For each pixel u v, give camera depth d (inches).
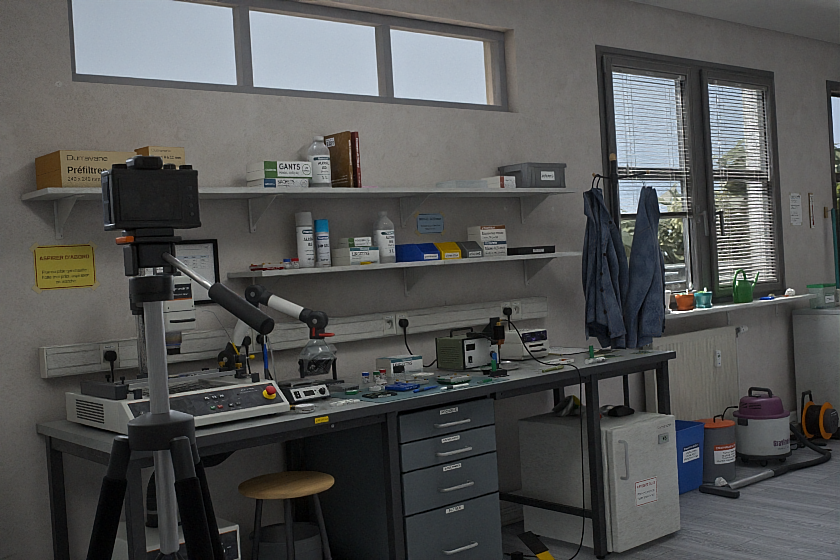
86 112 132.89
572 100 197.53
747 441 214.11
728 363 223.91
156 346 52.30
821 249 261.40
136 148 137.43
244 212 148.36
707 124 226.80
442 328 171.30
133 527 106.21
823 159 263.38
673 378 209.81
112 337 134.50
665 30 218.53
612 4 206.62
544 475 167.49
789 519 172.21
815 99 261.45
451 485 136.02
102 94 134.40
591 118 201.20
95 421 117.73
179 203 52.92
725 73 232.06
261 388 122.55
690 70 222.86
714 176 228.94
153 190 51.97
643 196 187.07
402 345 167.54
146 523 119.58
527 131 188.81
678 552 157.81
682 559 154.15
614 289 185.84
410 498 131.24
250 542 147.57
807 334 243.74
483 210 180.70
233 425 116.29
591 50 201.77
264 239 150.50
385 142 166.25
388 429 129.24
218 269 144.74
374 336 161.24
